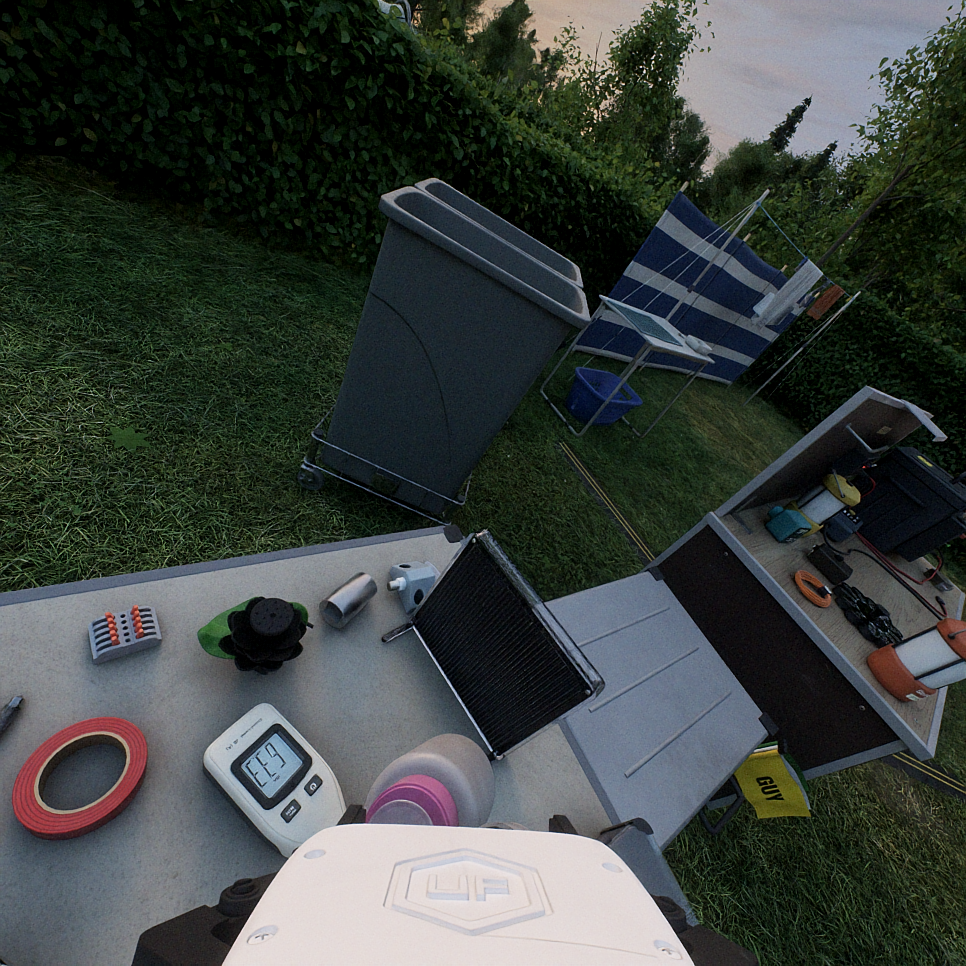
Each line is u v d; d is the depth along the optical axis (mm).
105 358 1381
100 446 1181
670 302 3622
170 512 1147
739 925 1106
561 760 417
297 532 1275
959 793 1919
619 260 3566
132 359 1433
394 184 2324
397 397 1167
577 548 1847
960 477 1218
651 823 489
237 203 2104
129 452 1208
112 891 244
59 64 1536
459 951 82
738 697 699
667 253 3178
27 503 1006
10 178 1699
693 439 3468
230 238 2211
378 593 448
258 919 93
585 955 85
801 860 1302
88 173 2011
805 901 1232
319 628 396
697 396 4561
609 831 377
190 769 292
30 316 1357
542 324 1002
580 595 689
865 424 926
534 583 1586
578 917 97
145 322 1575
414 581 443
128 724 279
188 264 1891
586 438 2620
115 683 304
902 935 1293
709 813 1285
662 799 515
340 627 395
